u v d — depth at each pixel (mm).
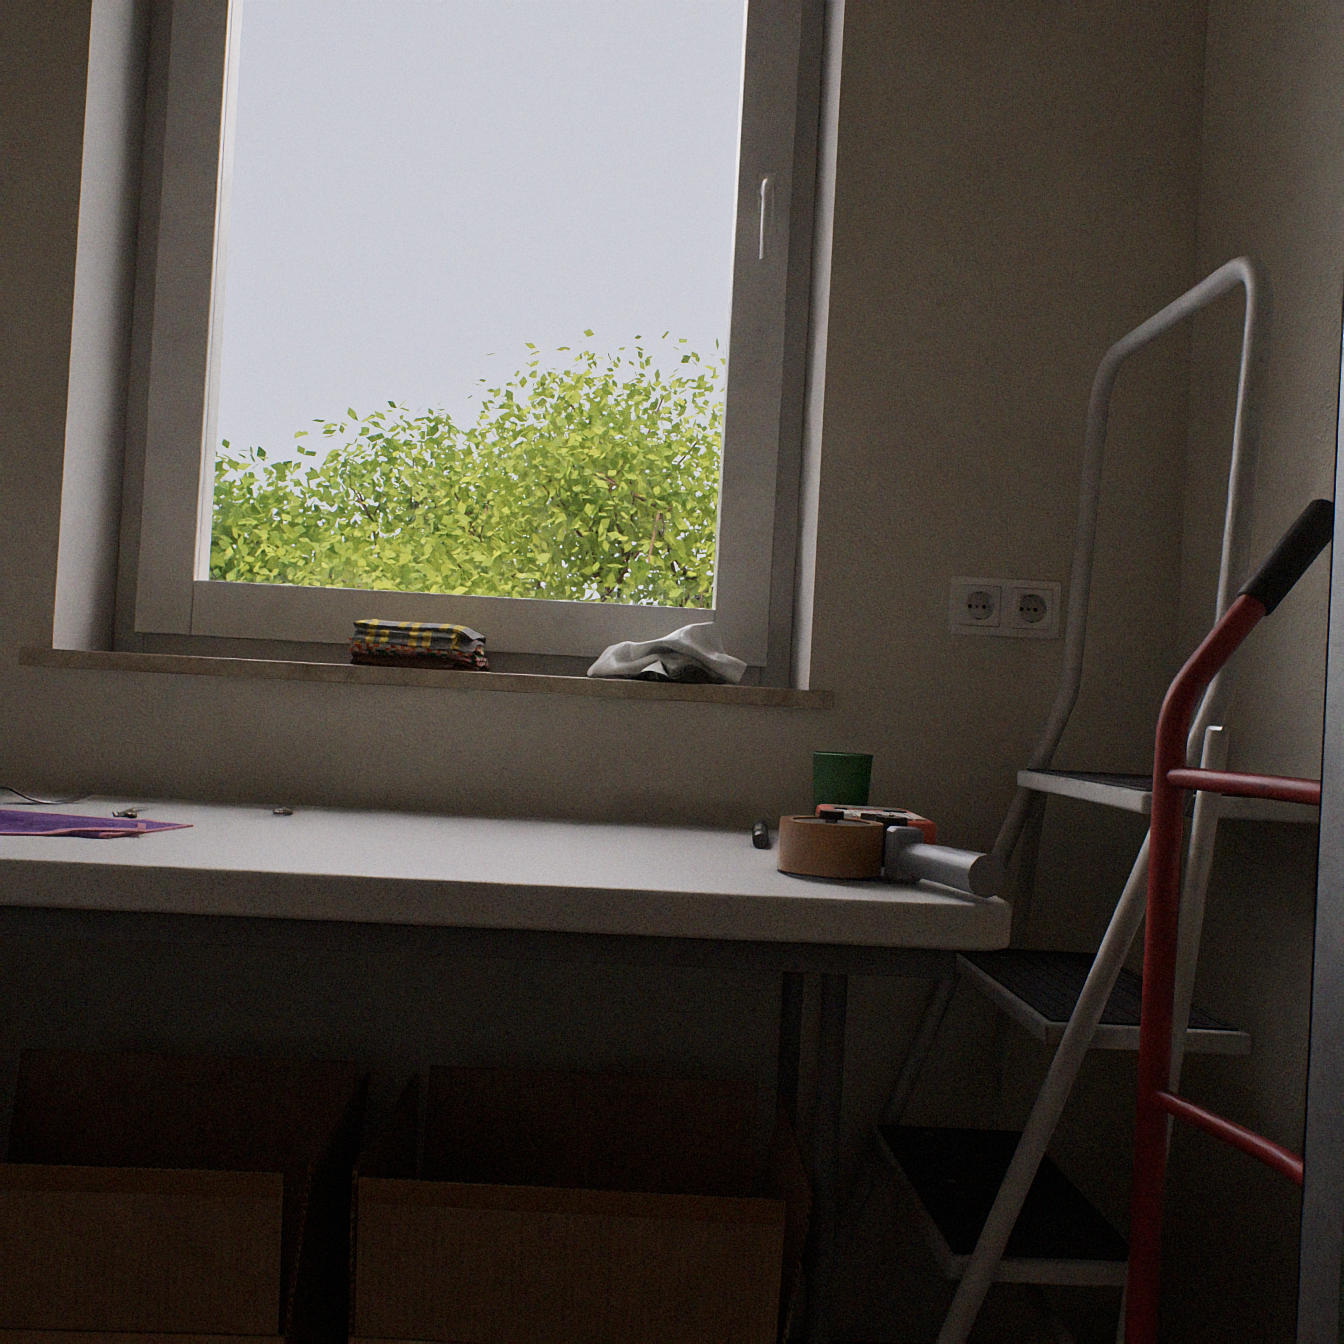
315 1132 1528
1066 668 1652
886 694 1760
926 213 1771
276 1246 1189
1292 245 1521
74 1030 1712
